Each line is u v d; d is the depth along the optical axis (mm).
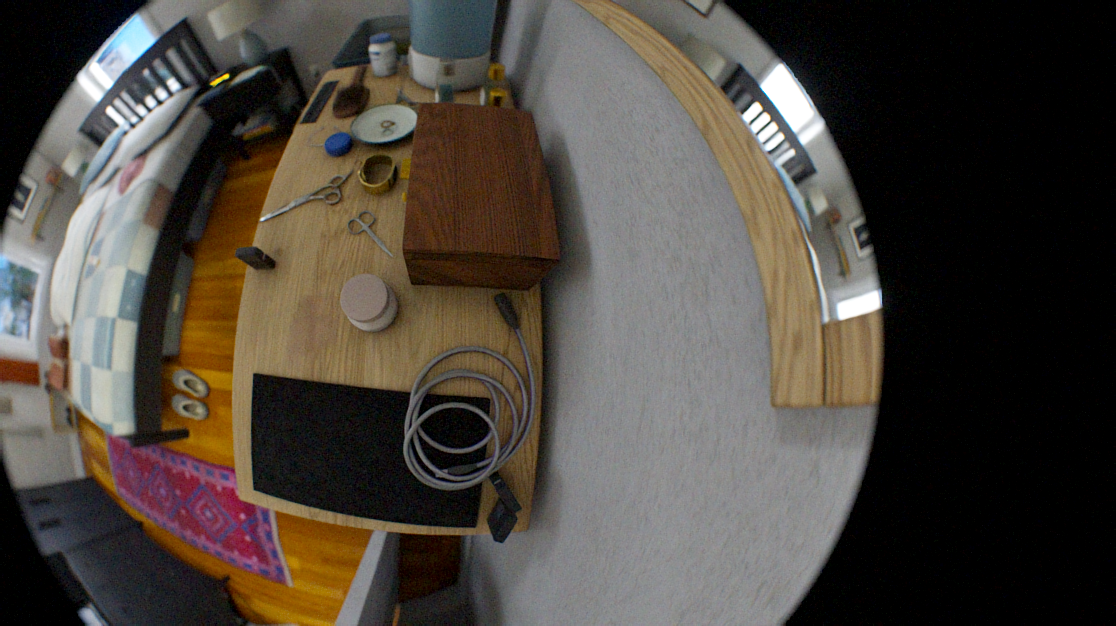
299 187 363
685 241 118
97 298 566
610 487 187
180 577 675
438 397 323
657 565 101
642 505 141
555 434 319
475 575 680
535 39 252
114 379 599
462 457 314
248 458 315
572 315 294
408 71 403
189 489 988
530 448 319
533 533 332
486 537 621
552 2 146
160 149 655
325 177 364
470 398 322
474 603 619
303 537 985
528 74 330
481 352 333
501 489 262
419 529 306
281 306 340
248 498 307
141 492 960
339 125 380
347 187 361
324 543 983
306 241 351
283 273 345
